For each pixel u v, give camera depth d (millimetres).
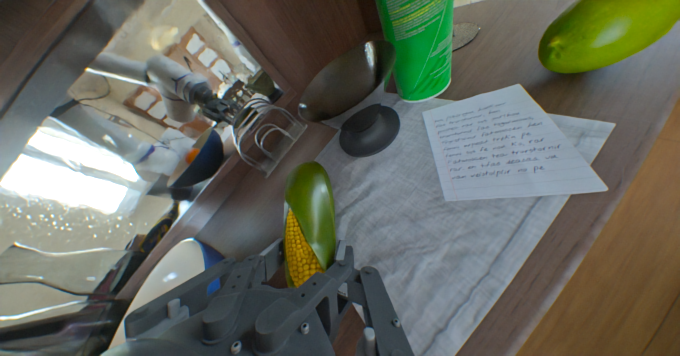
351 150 213
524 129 131
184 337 61
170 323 74
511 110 143
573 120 116
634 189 540
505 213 113
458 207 130
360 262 150
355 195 190
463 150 149
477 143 145
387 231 151
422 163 165
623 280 471
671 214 474
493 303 96
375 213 166
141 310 71
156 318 73
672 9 82
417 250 131
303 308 67
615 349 424
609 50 99
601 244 528
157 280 213
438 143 165
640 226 498
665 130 557
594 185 95
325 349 56
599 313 468
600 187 93
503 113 145
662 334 394
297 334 61
